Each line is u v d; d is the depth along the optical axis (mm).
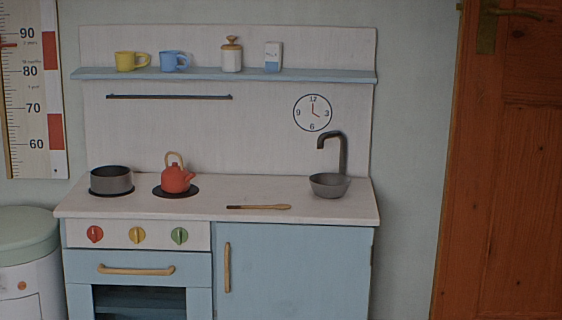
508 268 1984
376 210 1873
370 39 1921
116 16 1973
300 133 2046
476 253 1956
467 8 1684
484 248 1953
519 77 1749
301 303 1938
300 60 1958
